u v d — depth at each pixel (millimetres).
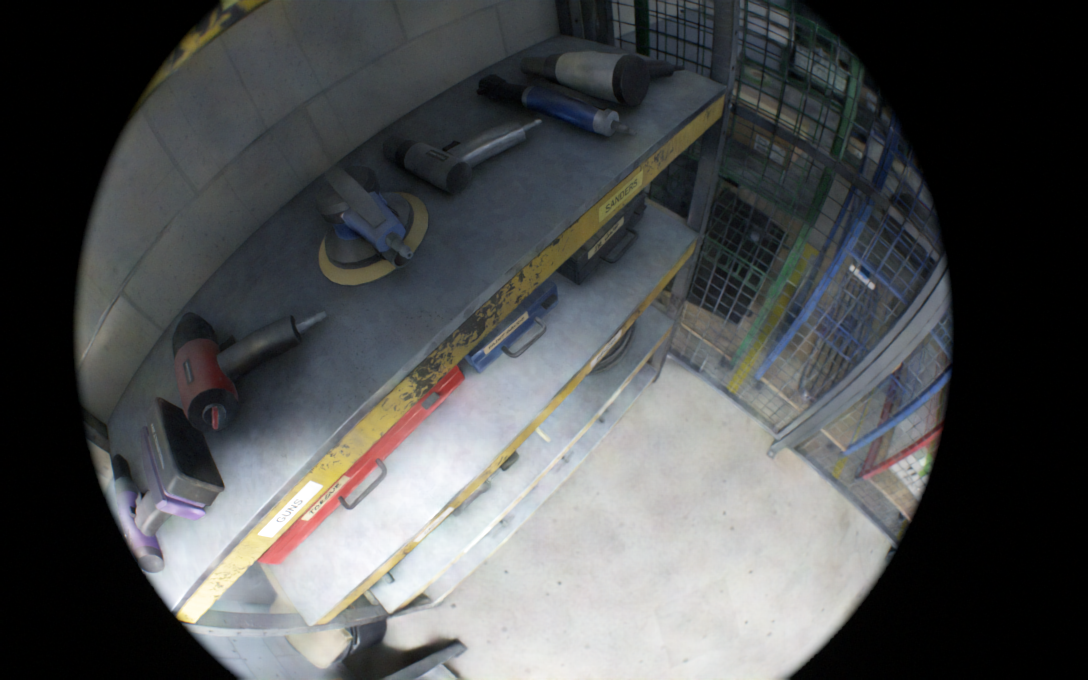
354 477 716
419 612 1351
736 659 1022
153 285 453
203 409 345
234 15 114
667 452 1529
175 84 311
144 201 374
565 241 482
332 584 646
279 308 462
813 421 1108
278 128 494
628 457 1549
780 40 533
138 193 358
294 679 884
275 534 379
